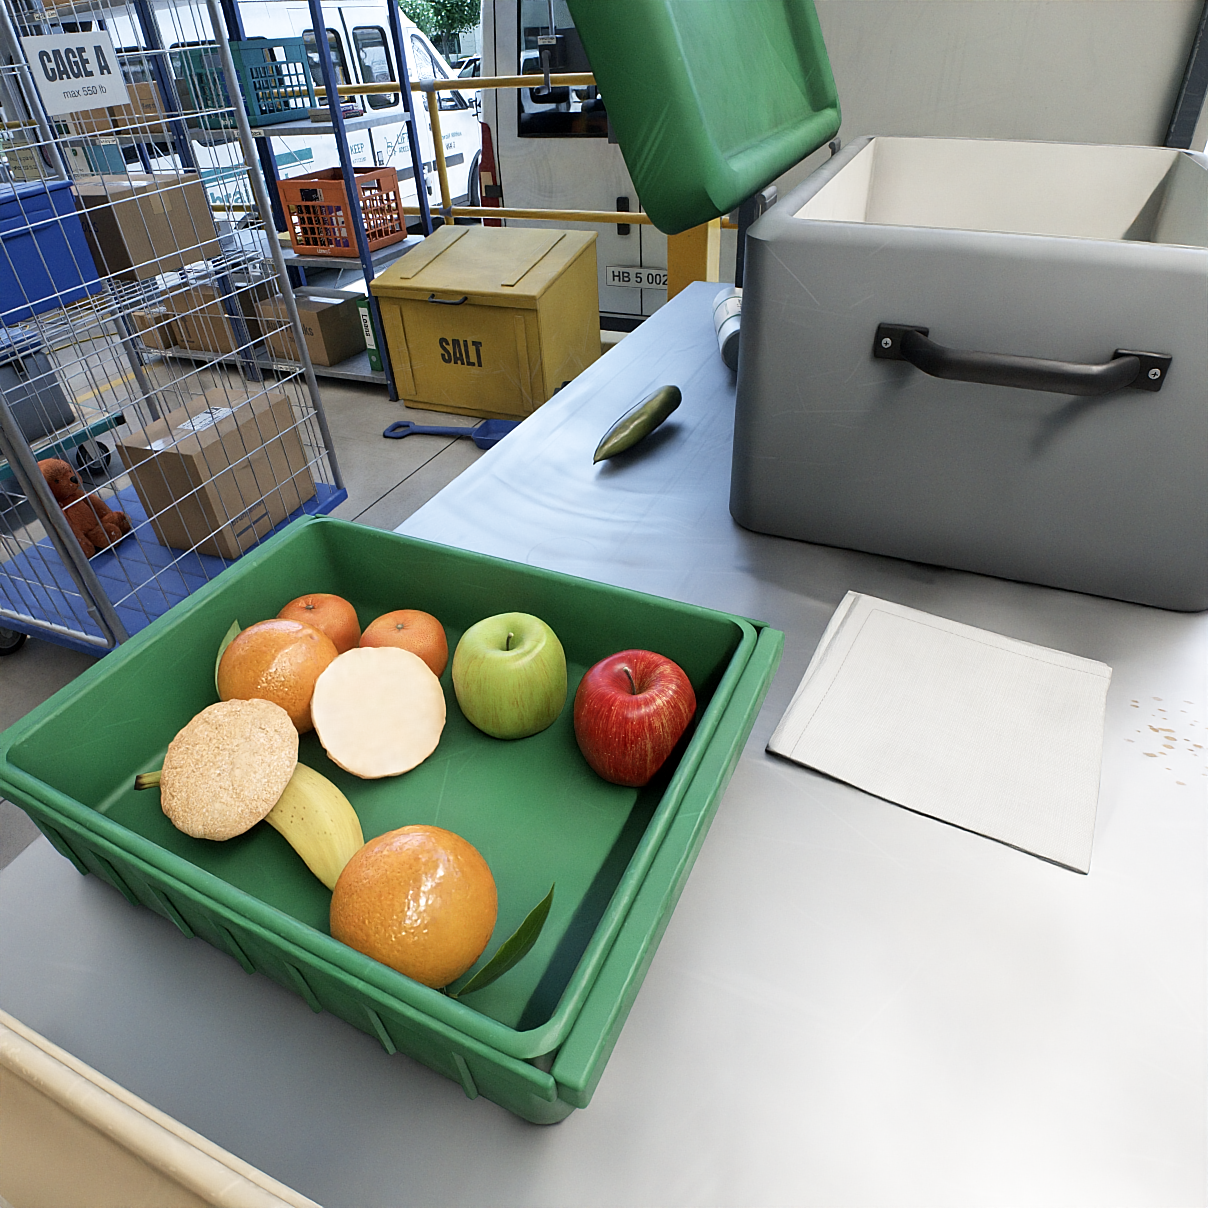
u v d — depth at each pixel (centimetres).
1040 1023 35.5
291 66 624.8
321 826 41.2
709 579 65.3
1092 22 95.3
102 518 204.5
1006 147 89.5
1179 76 94.6
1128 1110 32.2
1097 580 59.9
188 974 39.4
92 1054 36.1
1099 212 89.5
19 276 141.1
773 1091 34.0
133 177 171.4
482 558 53.3
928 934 39.5
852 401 59.6
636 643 51.2
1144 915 39.4
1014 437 56.2
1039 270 49.2
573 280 280.5
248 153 166.7
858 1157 31.6
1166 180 84.9
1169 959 37.4
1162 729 49.5
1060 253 48.6
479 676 46.8
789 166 73.7
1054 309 50.2
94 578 152.2
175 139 287.8
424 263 285.1
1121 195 87.6
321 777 45.0
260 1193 23.4
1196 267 45.8
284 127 266.6
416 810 45.9
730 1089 34.1
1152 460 53.1
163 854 34.9
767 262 56.2
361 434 296.0
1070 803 45.0
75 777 44.8
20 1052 26.9
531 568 52.1
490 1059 27.7
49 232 144.2
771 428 63.6
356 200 273.0
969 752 48.8
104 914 42.3
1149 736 49.2
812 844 44.3
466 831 44.6
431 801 46.4
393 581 58.9
